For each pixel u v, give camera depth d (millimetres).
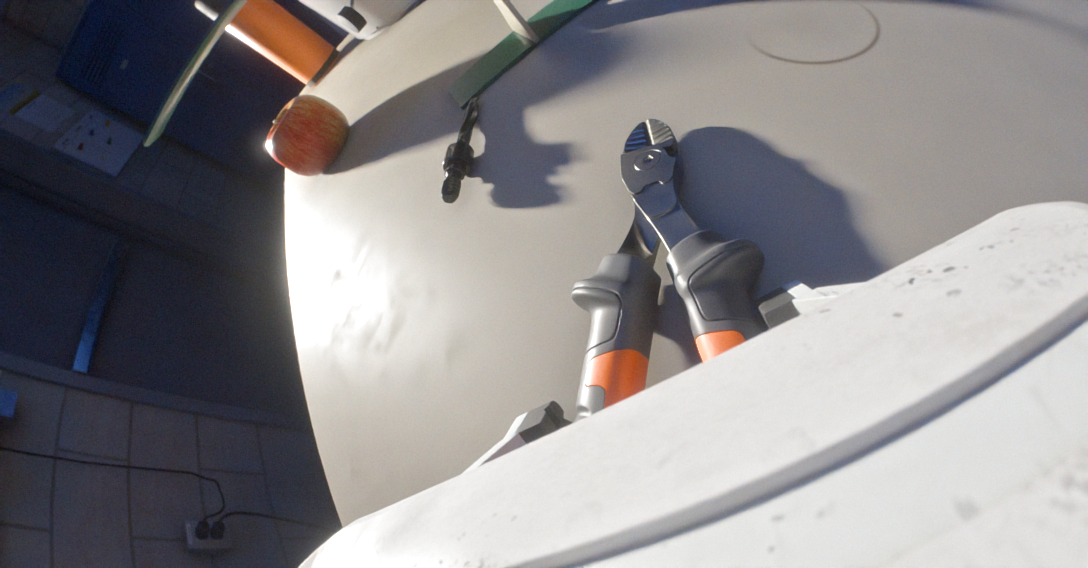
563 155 179
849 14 138
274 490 868
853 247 122
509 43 224
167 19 662
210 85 1058
